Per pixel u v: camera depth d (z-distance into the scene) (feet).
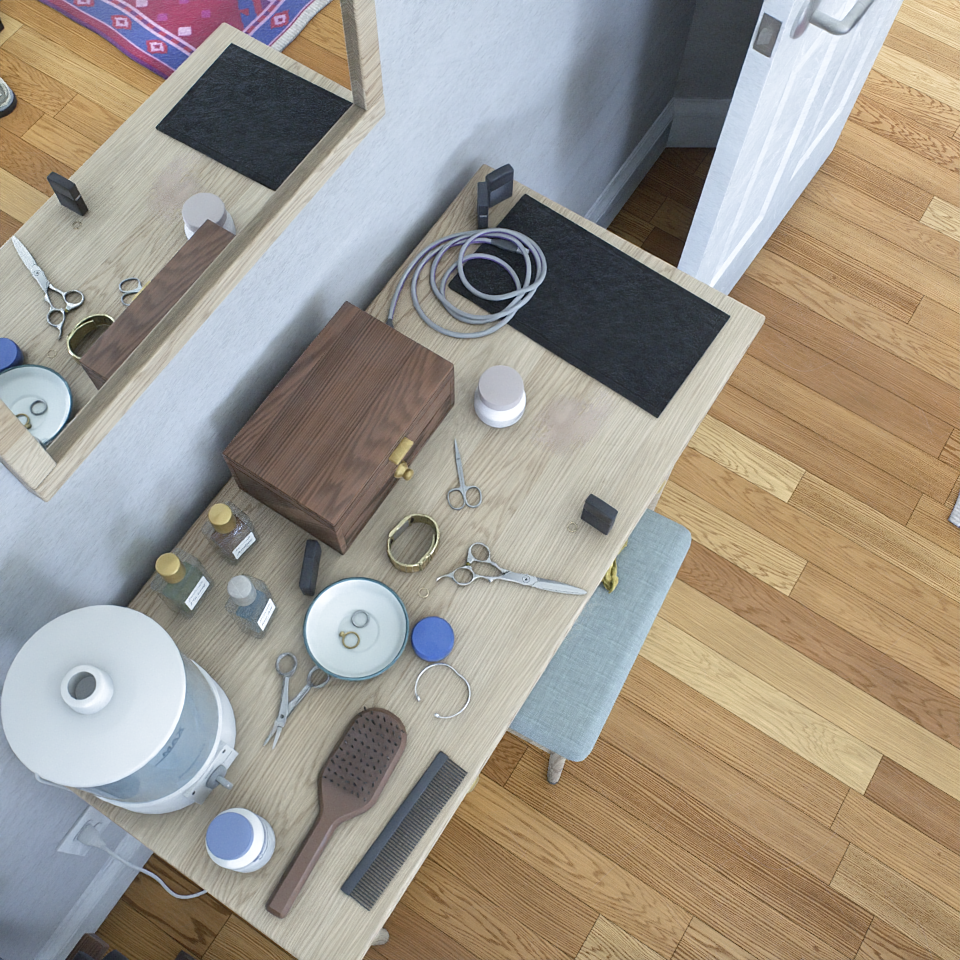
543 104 5.214
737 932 5.838
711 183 5.066
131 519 3.761
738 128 4.688
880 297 7.394
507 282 4.473
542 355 4.360
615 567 5.020
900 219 7.644
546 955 5.775
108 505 3.567
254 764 3.725
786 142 5.815
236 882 3.578
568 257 4.526
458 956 5.764
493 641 3.907
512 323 4.399
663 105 7.330
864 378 7.151
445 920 5.831
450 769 3.732
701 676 6.368
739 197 5.456
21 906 4.781
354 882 3.574
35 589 3.442
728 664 6.398
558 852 5.976
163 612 3.922
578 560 4.031
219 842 3.301
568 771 6.143
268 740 3.741
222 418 3.967
